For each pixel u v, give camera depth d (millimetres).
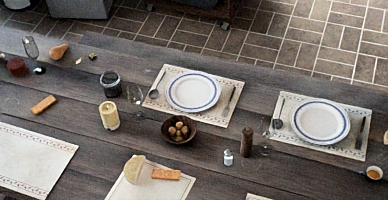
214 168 2140
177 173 2115
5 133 2311
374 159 2131
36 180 2138
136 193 2080
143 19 3952
